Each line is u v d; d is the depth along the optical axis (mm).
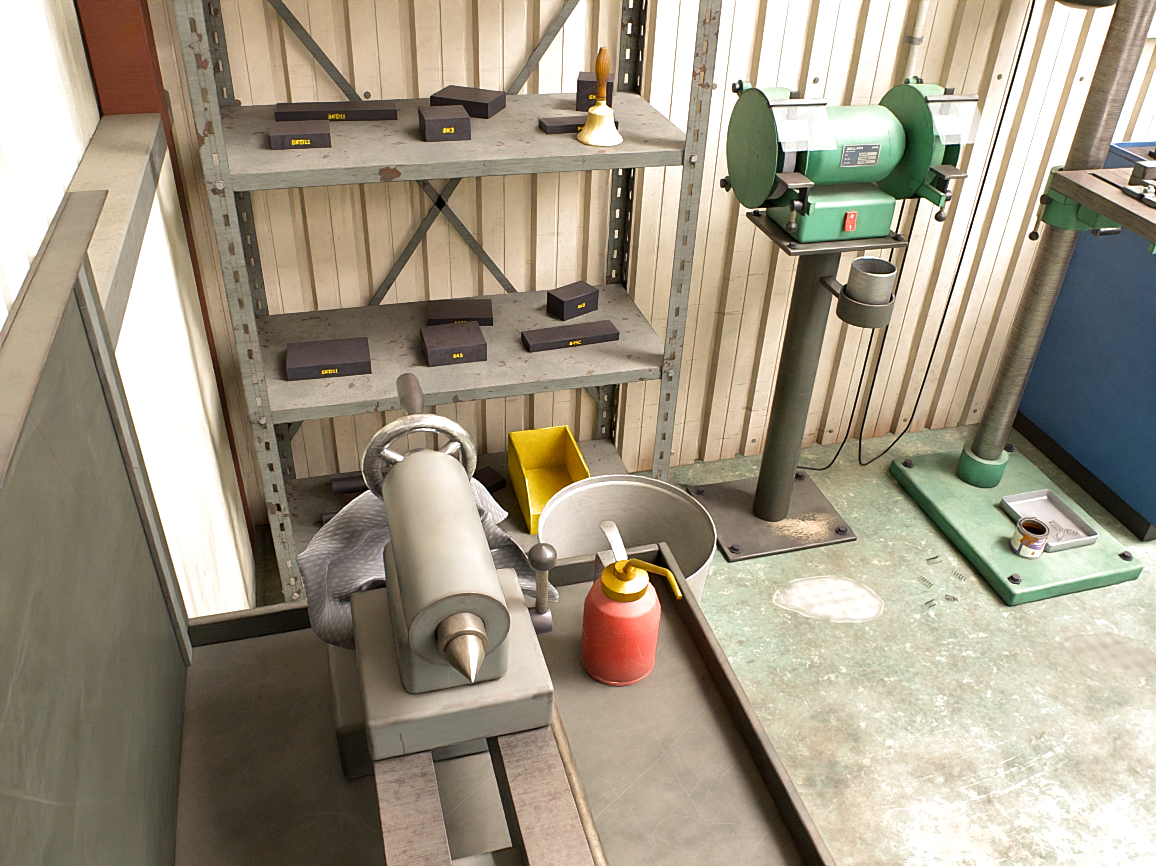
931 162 1871
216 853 811
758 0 1991
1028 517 2330
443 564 622
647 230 2210
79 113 1461
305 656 1000
